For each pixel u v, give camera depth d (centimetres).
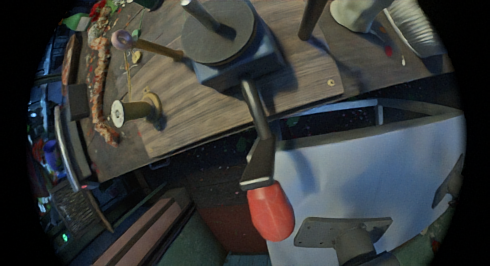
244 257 121.4
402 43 9.2
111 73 21.7
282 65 12.8
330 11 11.7
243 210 113.6
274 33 13.1
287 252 22.0
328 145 15.4
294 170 17.2
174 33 16.8
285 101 15.1
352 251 12.6
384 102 51.6
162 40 17.5
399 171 13.5
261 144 11.2
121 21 17.4
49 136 44.1
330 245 18.5
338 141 15.3
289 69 14.0
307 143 18.0
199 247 107.1
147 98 17.5
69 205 35.7
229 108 16.6
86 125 30.8
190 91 17.0
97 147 31.0
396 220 15.3
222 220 122.9
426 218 12.5
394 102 42.7
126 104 13.8
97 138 29.6
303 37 11.8
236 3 6.5
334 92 13.5
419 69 9.2
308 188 17.4
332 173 16.2
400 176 13.5
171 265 72.3
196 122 18.0
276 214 6.4
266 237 6.9
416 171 12.3
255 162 8.0
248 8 6.5
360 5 6.8
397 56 10.5
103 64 19.7
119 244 52.0
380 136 13.3
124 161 27.6
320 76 13.4
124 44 7.5
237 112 16.6
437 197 9.9
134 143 24.7
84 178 30.4
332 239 18.0
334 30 12.5
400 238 15.9
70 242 41.1
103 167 32.9
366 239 12.9
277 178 17.9
